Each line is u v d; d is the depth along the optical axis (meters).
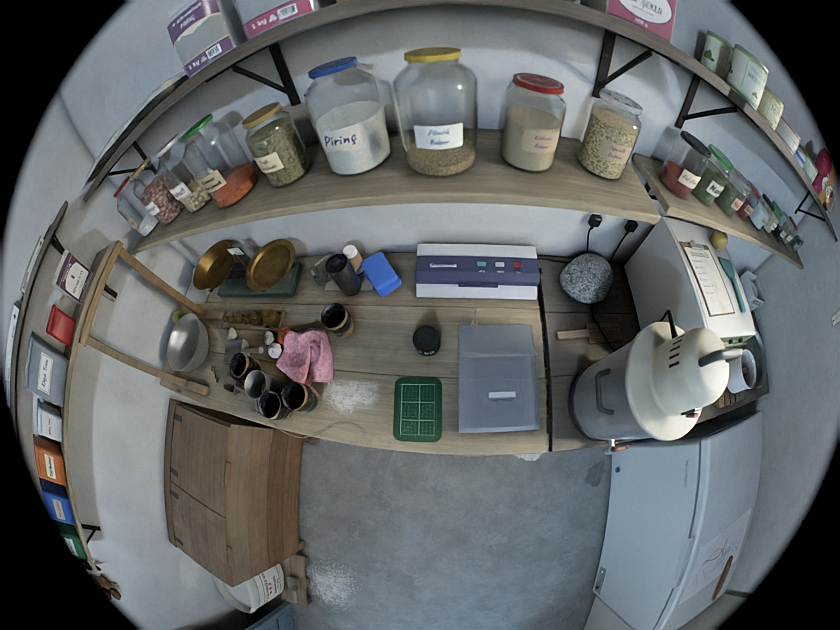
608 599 0.597
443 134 0.342
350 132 0.364
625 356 0.440
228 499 0.700
